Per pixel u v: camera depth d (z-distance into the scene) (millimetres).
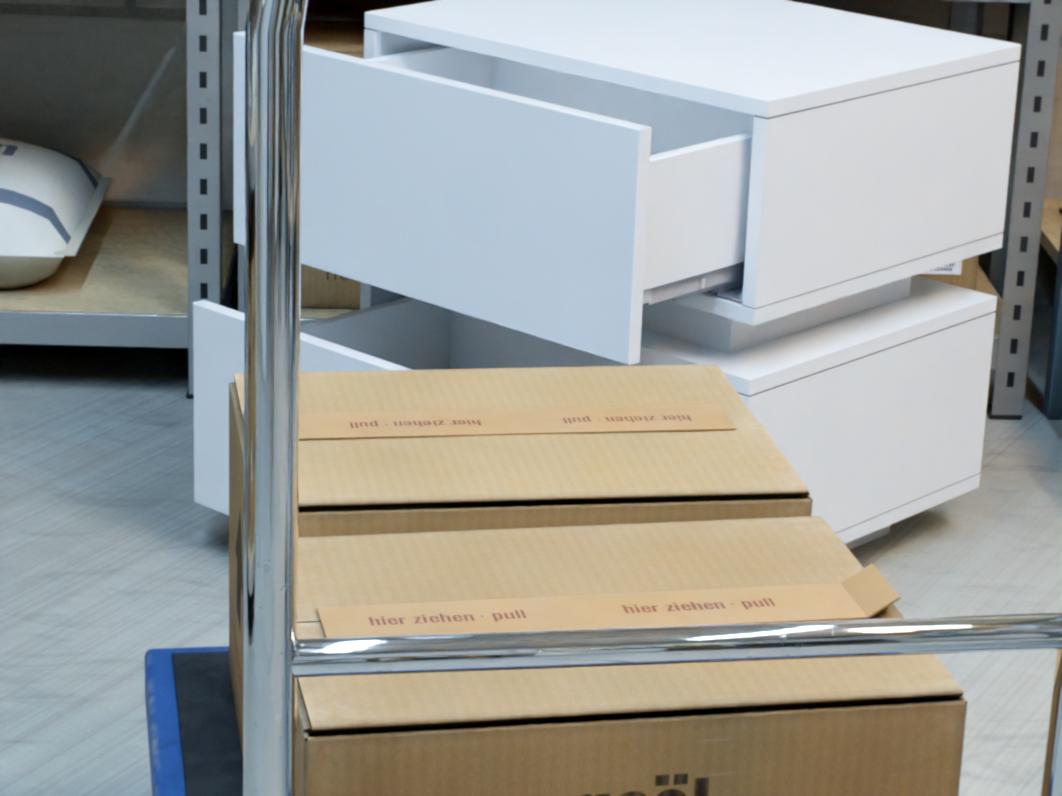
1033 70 2976
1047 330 3447
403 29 2610
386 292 2740
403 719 1394
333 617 1509
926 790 1468
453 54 2691
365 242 2460
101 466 2862
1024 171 3013
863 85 2423
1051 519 2812
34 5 3394
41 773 2189
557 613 1526
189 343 3055
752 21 2666
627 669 1461
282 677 1255
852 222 2464
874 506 2610
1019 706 2375
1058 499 2868
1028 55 2971
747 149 2366
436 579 1573
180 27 3406
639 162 2215
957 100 2543
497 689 1432
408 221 2415
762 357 2469
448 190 2372
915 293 2683
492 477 1733
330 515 1687
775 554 1627
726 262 2384
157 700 1941
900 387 2592
